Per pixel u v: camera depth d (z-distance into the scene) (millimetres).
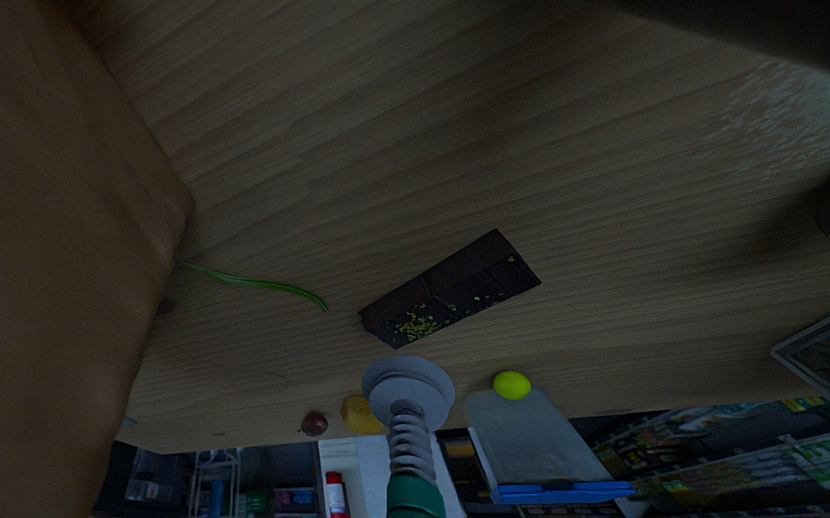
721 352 270
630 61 107
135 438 561
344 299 218
